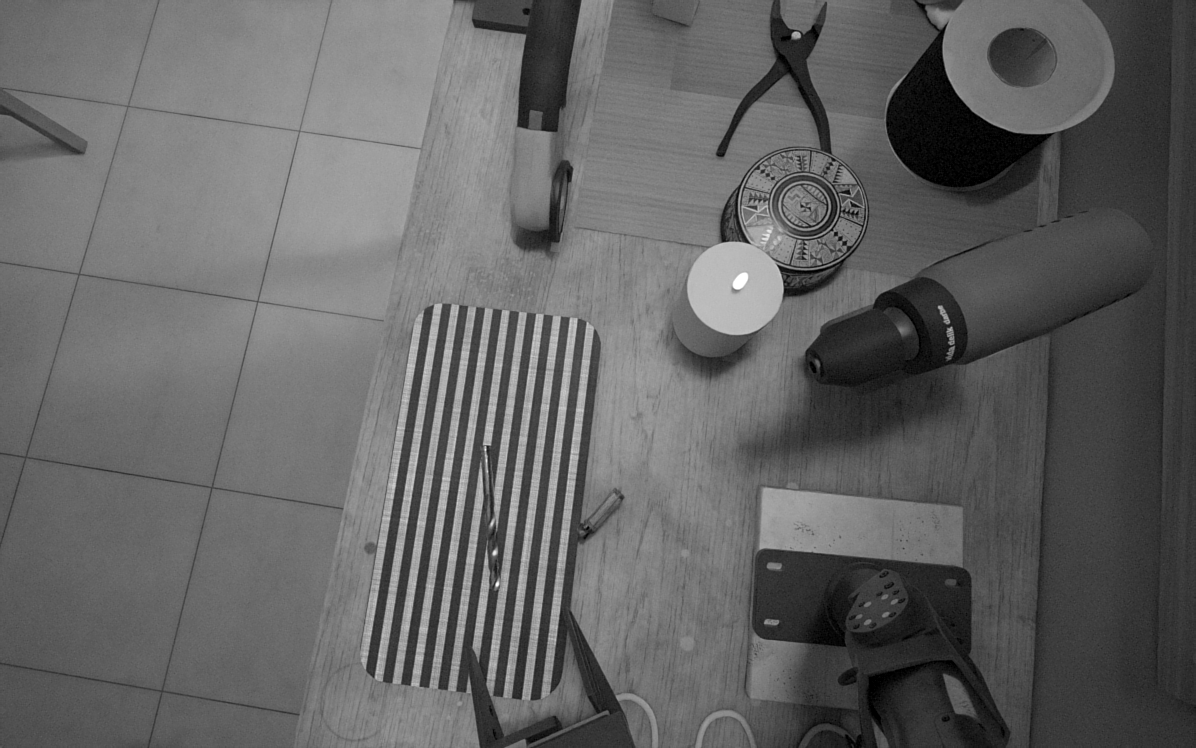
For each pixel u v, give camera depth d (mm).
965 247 565
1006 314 309
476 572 524
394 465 538
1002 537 528
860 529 514
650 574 525
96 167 1524
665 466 539
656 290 562
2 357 1455
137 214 1505
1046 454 545
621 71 593
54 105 1549
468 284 564
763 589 498
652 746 502
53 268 1486
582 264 566
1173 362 420
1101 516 475
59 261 1489
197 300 1473
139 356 1453
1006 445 540
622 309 560
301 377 1444
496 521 531
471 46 599
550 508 532
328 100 1547
